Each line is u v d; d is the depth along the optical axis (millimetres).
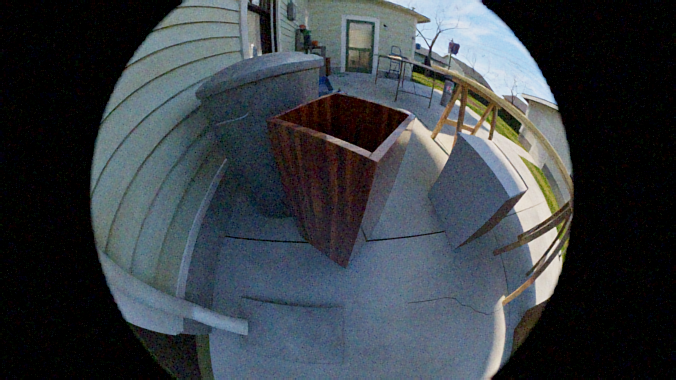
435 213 798
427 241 692
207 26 219
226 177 745
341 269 628
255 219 776
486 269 523
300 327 440
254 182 569
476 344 239
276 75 299
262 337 390
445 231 717
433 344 347
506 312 267
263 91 324
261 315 455
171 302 195
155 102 191
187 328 234
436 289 528
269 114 383
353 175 249
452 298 478
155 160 265
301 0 1372
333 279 600
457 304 450
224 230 706
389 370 303
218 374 187
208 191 582
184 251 390
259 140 431
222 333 373
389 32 2810
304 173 337
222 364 247
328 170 280
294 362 346
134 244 148
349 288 574
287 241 712
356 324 471
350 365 343
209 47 331
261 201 671
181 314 212
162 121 259
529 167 1438
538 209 709
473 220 508
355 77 3385
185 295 316
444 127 1623
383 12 2202
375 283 583
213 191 618
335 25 2774
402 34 2771
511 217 719
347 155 230
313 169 307
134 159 163
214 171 640
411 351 351
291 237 721
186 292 328
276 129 298
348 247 443
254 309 467
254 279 578
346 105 425
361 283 586
